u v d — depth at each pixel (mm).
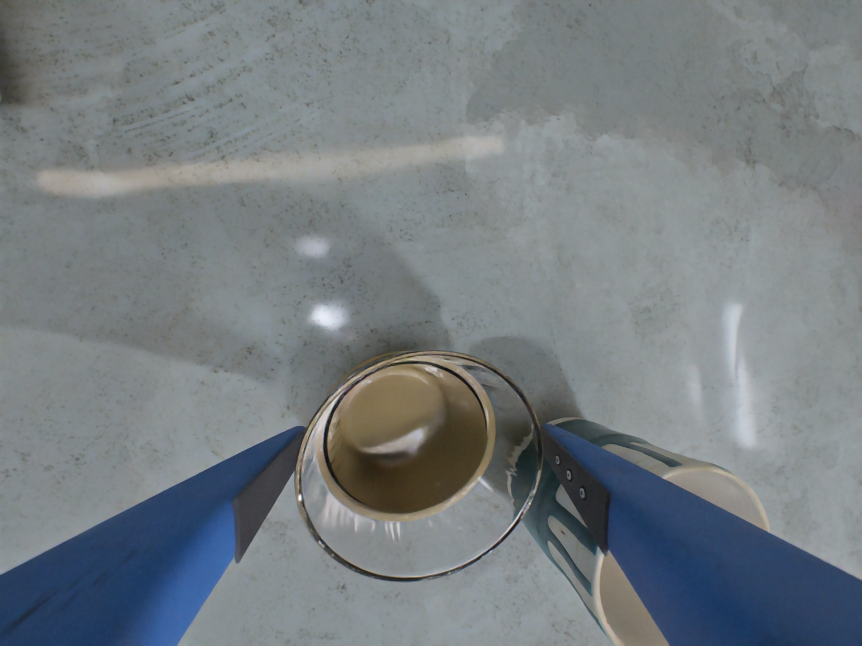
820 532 309
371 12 210
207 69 190
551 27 239
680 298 269
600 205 250
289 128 201
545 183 240
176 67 187
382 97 213
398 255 216
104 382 181
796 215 296
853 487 319
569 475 127
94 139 179
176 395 189
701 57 270
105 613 62
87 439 180
